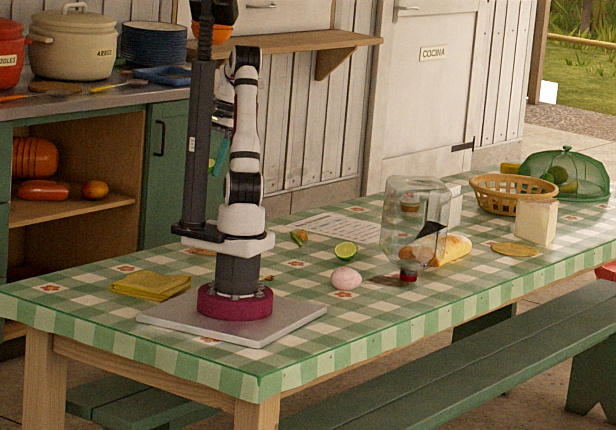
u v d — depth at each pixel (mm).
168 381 3298
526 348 4364
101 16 5285
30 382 3481
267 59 6705
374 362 5356
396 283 3801
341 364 3315
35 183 5125
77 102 4896
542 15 11169
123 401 3625
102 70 5250
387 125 7614
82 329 3285
